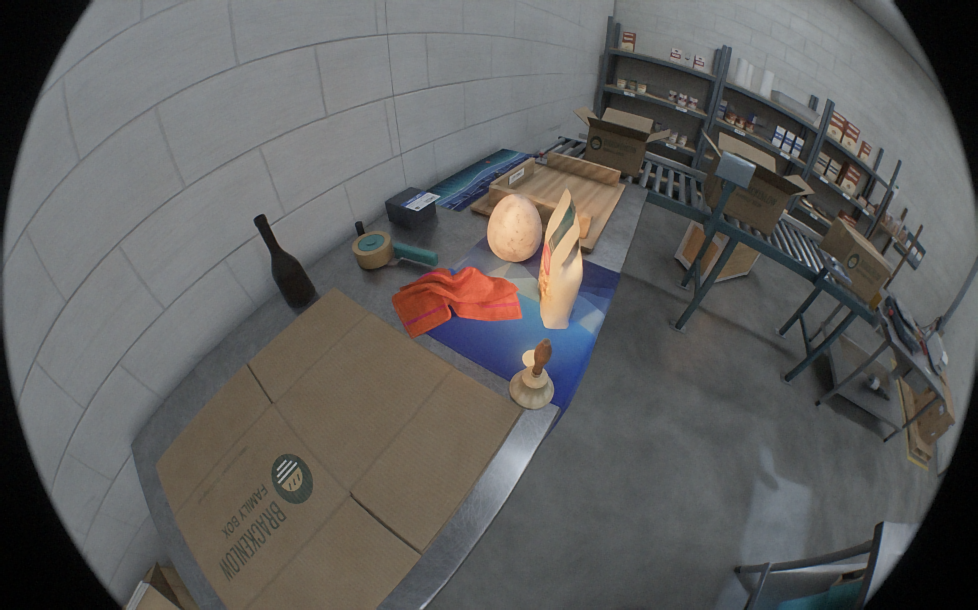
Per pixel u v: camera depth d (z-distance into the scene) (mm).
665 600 574
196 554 172
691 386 1332
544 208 814
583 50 1785
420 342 573
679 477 993
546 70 1459
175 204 353
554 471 1082
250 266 584
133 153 218
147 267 324
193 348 475
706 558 671
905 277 999
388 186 911
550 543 855
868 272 635
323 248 782
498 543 862
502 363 541
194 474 290
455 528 332
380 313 624
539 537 876
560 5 1226
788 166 1856
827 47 764
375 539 301
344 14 467
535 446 428
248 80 380
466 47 880
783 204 899
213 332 525
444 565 288
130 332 298
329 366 512
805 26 813
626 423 1222
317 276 708
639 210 978
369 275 712
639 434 1176
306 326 579
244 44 320
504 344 572
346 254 774
